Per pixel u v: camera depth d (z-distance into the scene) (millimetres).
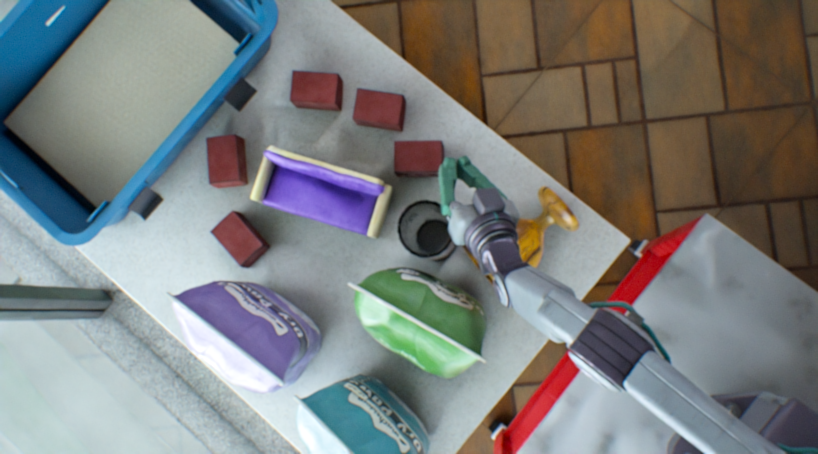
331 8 1533
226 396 1885
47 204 1446
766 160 2095
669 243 1682
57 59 1572
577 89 2167
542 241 1388
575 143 2153
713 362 1394
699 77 2135
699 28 2148
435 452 1428
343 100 1512
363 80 1512
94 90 1535
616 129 2145
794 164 2086
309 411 1190
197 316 1224
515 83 2188
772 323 1390
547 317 967
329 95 1463
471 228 1199
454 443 1426
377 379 1452
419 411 1438
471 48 2211
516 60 2194
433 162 1429
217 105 1506
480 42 2210
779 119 2102
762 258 1402
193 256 1514
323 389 1224
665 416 916
